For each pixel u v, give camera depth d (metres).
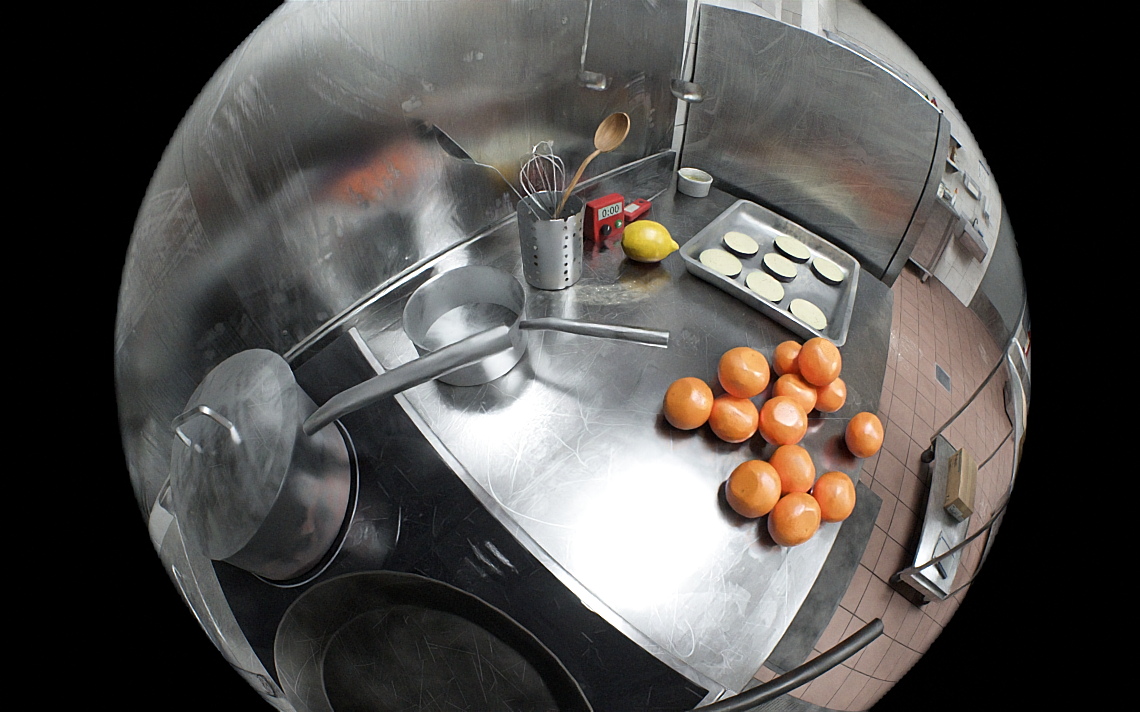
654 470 0.393
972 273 1.829
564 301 0.563
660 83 0.665
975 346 1.725
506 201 0.587
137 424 0.180
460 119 0.424
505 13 0.339
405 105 0.352
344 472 0.276
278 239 0.326
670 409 0.399
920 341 1.724
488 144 0.487
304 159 0.296
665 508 0.365
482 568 0.250
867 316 0.563
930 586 0.641
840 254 0.638
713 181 0.894
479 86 0.407
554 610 0.231
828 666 0.120
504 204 0.588
